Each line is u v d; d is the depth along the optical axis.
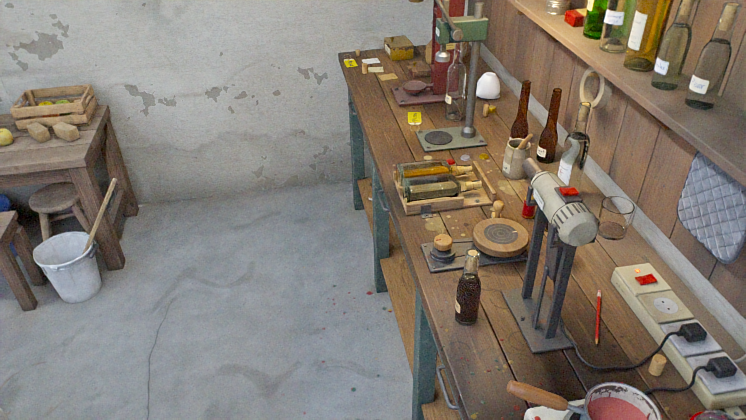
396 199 1.684
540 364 1.189
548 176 1.136
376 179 2.224
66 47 2.657
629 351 1.210
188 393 2.178
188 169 3.127
